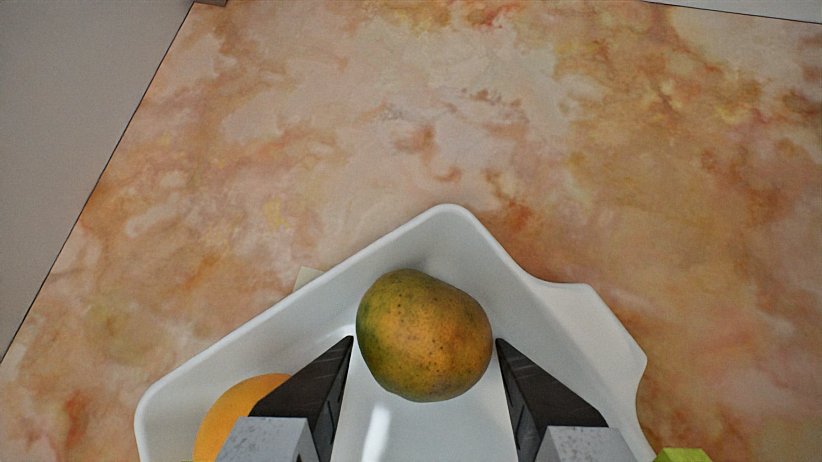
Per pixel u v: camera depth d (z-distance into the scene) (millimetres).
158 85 278
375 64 268
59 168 231
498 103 250
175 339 220
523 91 251
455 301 140
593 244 216
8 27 191
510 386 131
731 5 251
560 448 85
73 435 208
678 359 195
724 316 199
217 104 269
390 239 177
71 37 220
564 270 213
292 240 232
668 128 234
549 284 163
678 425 186
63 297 233
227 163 253
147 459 157
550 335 165
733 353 194
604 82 248
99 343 223
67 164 235
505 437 185
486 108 249
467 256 194
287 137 255
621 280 209
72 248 243
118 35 247
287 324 184
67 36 218
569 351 159
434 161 241
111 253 240
